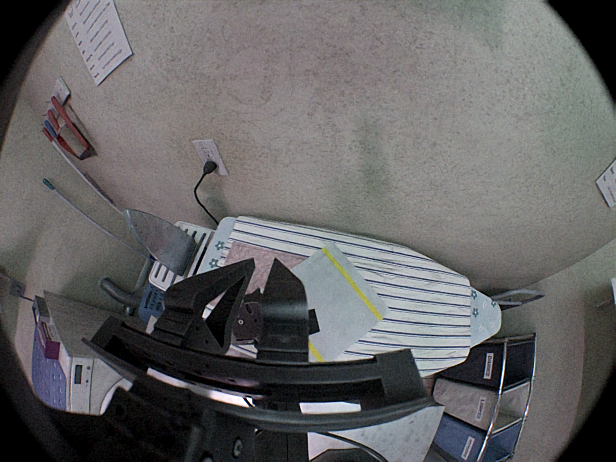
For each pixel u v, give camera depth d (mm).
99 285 844
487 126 154
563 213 144
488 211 288
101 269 873
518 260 377
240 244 487
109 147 382
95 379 282
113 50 101
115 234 1000
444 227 396
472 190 267
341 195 413
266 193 476
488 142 173
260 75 203
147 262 1385
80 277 669
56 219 455
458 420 401
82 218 672
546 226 208
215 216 683
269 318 66
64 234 530
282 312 67
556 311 253
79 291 649
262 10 109
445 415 498
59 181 431
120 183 623
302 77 199
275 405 147
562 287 251
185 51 156
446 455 333
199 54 165
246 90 229
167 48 143
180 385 316
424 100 175
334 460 214
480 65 89
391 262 445
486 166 209
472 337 319
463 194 286
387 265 443
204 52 163
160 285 451
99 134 320
